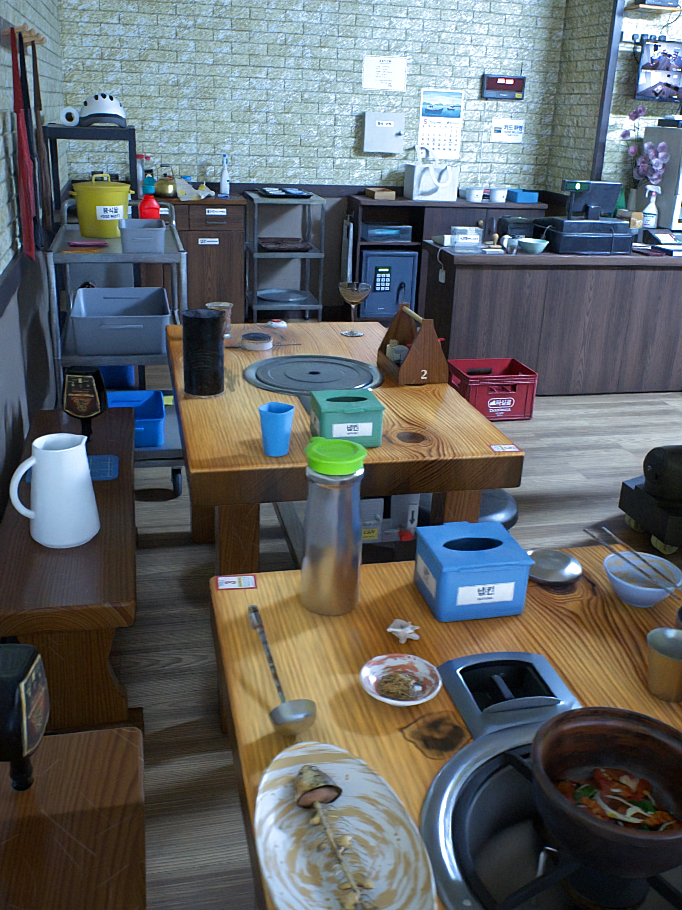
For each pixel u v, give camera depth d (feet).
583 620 4.093
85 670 6.320
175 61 17.386
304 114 18.340
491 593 4.014
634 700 3.540
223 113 17.952
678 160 16.244
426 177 18.398
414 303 19.435
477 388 13.493
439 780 3.043
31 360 10.236
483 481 6.113
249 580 4.312
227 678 3.590
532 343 14.688
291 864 2.665
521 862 3.222
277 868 2.618
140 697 7.088
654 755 2.919
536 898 3.032
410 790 3.021
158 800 6.044
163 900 5.277
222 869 5.516
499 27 18.564
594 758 2.986
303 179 18.824
